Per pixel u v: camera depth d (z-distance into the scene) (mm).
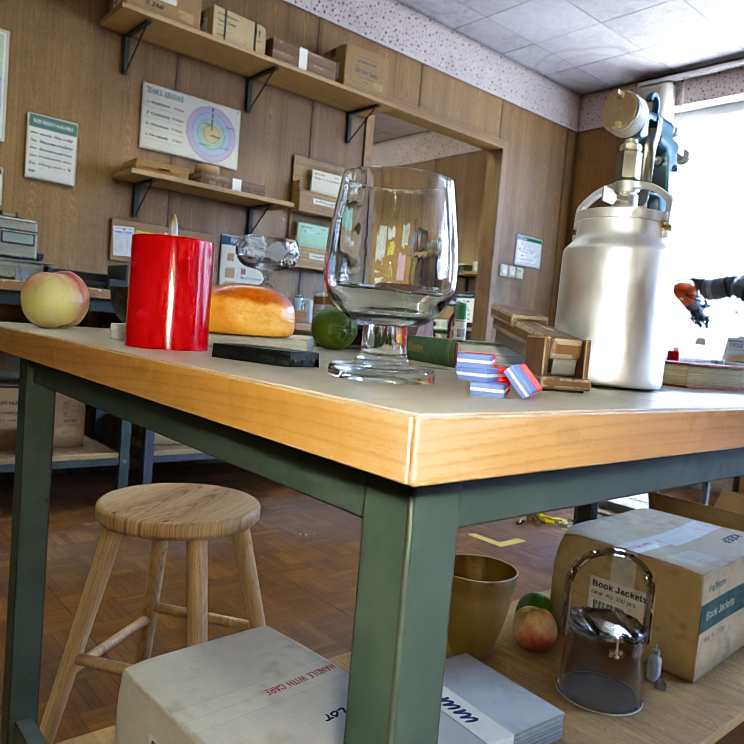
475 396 393
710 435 461
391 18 4210
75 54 3082
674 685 1198
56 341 654
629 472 519
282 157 3827
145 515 1158
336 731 726
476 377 404
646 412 401
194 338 618
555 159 5433
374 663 378
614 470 505
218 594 1966
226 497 1320
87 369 586
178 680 802
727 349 4196
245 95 3643
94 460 2669
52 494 2848
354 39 4062
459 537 2724
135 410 663
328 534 2619
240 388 389
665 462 556
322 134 3983
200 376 426
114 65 3195
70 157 3103
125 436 2734
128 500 1243
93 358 575
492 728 948
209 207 3575
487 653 1233
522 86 5067
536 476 442
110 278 2843
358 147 4162
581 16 4221
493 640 1225
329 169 4022
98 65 3150
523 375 401
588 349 490
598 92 5428
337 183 4021
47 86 3021
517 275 5256
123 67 3206
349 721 393
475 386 397
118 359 532
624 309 567
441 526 376
